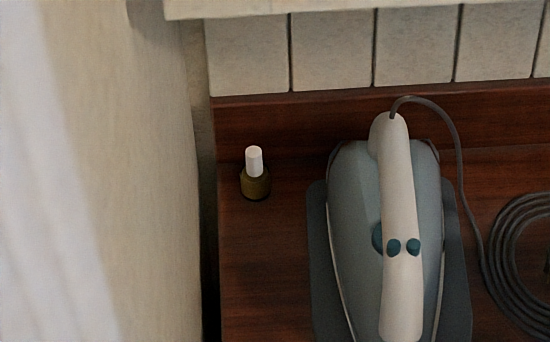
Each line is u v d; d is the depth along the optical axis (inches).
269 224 43.83
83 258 11.40
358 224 39.95
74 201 11.07
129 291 21.04
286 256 42.85
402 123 39.40
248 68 42.19
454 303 41.07
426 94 43.21
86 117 17.08
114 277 19.10
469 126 44.75
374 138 40.61
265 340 40.53
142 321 22.85
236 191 44.91
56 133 10.30
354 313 39.73
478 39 41.65
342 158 42.02
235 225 43.85
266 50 41.52
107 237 18.57
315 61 42.10
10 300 9.11
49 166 10.12
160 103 30.49
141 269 23.33
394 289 35.82
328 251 42.74
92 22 18.28
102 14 19.58
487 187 44.64
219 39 40.96
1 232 9.06
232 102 43.14
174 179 33.80
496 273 42.02
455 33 41.37
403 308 35.99
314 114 43.71
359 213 40.17
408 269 35.70
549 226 43.31
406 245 35.77
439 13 40.53
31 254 9.61
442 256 41.99
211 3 22.79
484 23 41.03
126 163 21.90
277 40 41.16
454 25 41.03
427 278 38.84
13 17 8.78
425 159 41.69
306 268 42.47
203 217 48.72
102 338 12.50
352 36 41.21
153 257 25.99
